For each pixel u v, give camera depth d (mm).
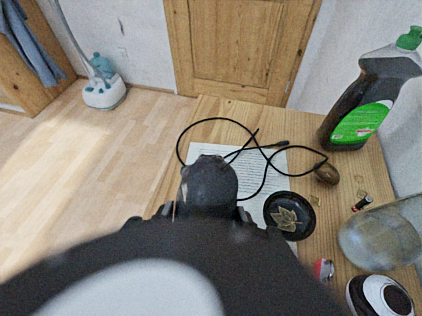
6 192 1415
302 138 550
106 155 1609
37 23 1718
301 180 474
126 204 1372
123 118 1854
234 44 1541
